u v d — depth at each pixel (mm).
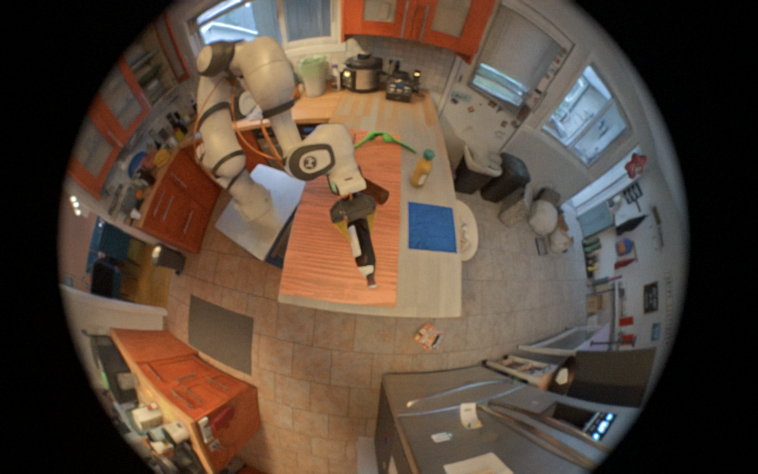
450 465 232
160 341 767
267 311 1346
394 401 753
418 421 546
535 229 1759
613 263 1207
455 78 917
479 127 1330
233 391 801
